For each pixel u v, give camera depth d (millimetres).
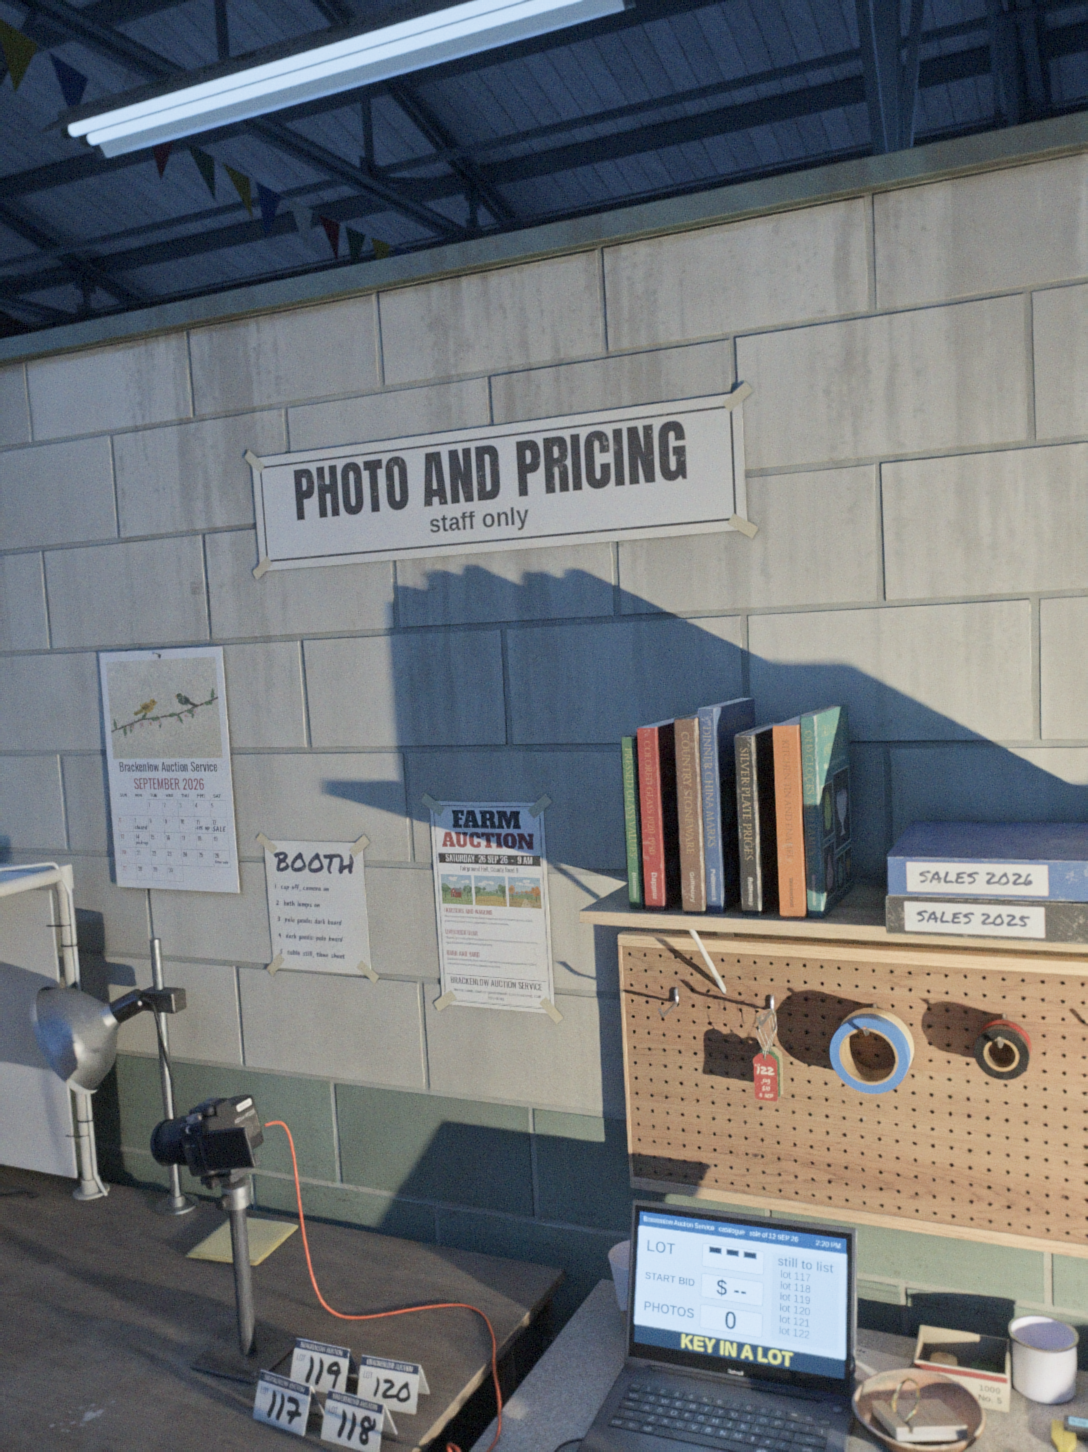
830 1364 1640
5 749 2506
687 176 10242
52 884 2487
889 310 1698
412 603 2064
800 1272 1679
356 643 2119
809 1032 1821
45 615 2422
